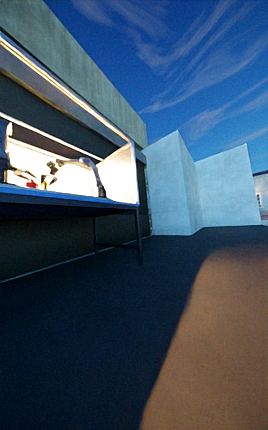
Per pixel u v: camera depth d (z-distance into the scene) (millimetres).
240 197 4552
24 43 1680
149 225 3942
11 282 1193
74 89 2249
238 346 442
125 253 1931
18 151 1378
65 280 1129
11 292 992
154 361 418
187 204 3284
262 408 299
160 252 1808
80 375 397
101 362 430
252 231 2986
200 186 5452
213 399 320
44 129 1763
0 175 554
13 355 481
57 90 1915
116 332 543
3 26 1516
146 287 889
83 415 313
